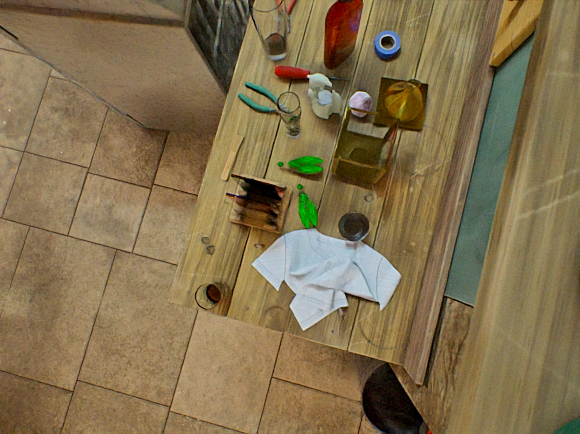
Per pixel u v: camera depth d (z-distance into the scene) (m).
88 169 1.691
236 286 0.759
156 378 1.589
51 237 1.663
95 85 1.204
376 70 0.791
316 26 0.805
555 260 0.198
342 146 0.762
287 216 0.769
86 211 1.668
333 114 0.786
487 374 0.194
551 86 0.207
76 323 1.623
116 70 1.062
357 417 1.546
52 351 1.616
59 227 1.666
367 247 0.755
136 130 1.695
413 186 0.765
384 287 0.737
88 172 1.690
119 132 1.697
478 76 0.732
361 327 0.743
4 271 1.656
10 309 1.639
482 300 0.207
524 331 0.195
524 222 0.200
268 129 0.788
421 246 0.753
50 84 1.731
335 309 0.745
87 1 0.760
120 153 1.688
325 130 0.783
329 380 1.564
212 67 1.036
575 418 0.190
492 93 0.680
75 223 1.665
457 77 0.783
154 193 1.665
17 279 1.650
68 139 1.703
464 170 0.675
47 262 1.653
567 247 0.198
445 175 0.765
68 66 1.077
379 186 0.768
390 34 0.777
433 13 0.798
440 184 0.764
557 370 0.193
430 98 0.781
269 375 1.574
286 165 0.779
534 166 0.203
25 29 0.887
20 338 1.626
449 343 0.587
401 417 1.246
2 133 1.716
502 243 0.202
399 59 0.792
